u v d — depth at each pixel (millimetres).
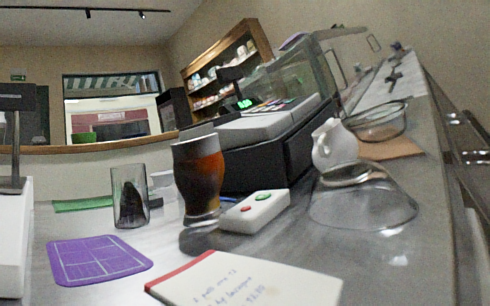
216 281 62
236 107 521
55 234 298
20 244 158
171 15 3708
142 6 3459
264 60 1767
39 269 162
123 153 728
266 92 1856
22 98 617
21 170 671
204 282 67
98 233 286
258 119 344
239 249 93
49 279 136
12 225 195
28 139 3617
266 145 242
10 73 3984
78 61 4290
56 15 3587
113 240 240
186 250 144
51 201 584
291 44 574
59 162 700
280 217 102
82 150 708
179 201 372
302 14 1414
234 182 287
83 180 662
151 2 3376
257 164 246
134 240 226
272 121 276
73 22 3774
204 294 53
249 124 333
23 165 683
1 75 3979
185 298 57
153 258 152
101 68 4231
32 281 131
